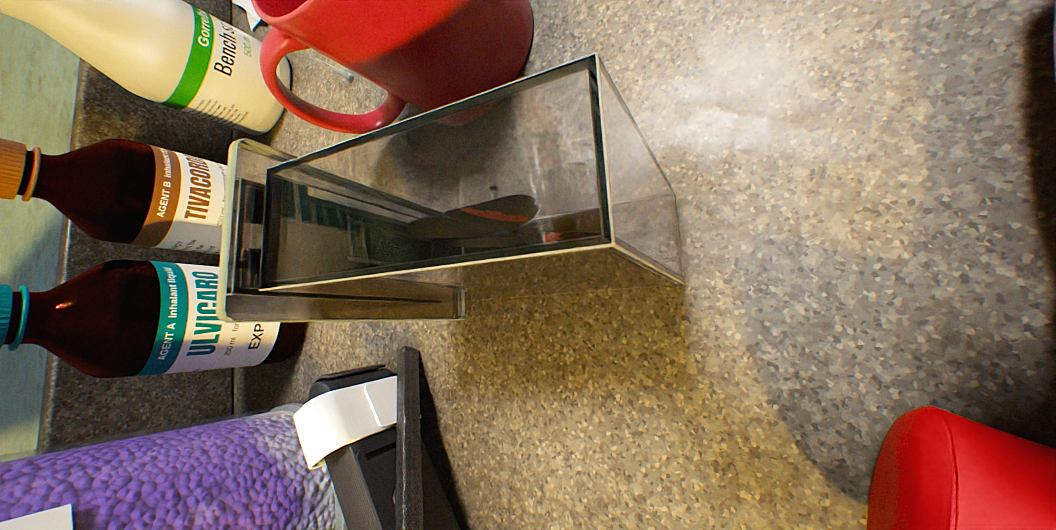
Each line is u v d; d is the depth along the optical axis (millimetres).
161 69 272
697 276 155
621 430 163
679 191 162
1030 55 116
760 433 138
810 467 130
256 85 313
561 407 177
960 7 125
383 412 195
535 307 190
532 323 190
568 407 176
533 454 181
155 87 279
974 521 79
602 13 191
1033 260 111
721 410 145
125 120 317
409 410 195
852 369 128
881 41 134
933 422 94
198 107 303
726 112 157
